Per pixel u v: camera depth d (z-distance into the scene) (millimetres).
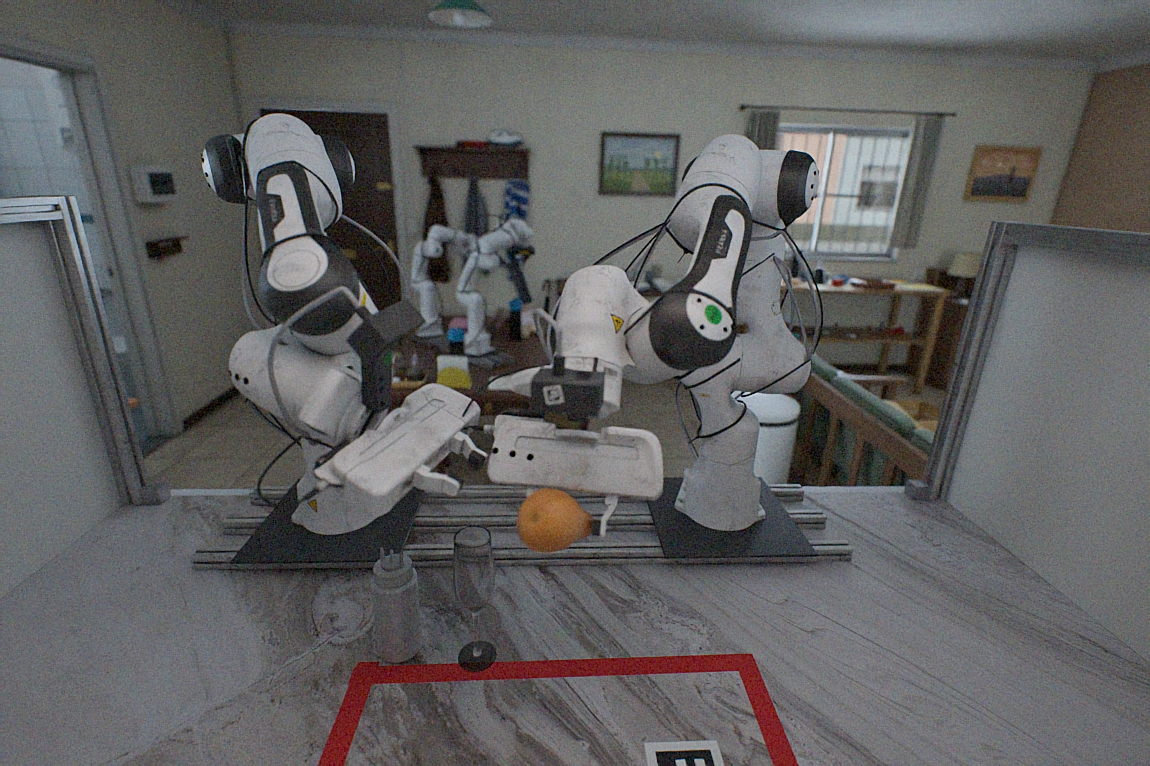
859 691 814
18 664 816
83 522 1106
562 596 982
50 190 3896
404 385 2310
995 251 1135
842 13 3425
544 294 4780
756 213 902
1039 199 4734
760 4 3302
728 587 1017
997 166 4614
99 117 2893
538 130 4346
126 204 3059
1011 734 757
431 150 4333
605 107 4317
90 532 1115
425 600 963
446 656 852
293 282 578
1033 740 749
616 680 820
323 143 899
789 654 875
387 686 799
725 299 629
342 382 583
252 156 764
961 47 4140
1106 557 947
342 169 913
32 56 2502
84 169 2971
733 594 1000
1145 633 885
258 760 694
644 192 4522
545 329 3308
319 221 658
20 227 968
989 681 838
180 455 3275
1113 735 760
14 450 960
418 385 2317
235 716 749
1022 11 3284
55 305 1039
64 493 1062
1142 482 891
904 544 1156
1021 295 1119
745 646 888
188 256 3614
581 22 3792
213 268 3888
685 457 3437
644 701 788
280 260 592
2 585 941
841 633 920
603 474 623
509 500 1256
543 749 718
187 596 956
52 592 956
